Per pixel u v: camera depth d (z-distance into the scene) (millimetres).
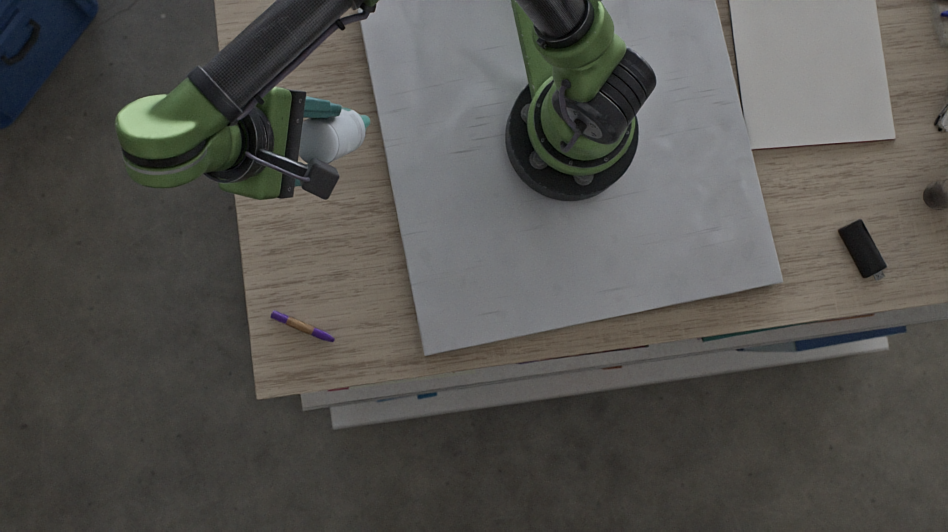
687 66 1176
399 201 1132
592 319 1126
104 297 2043
